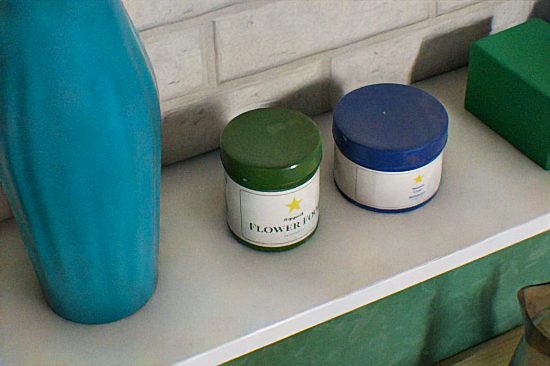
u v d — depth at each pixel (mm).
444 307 1236
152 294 784
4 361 742
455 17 972
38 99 629
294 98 936
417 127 828
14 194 688
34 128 637
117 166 665
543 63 882
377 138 819
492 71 899
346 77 951
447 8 960
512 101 889
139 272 747
